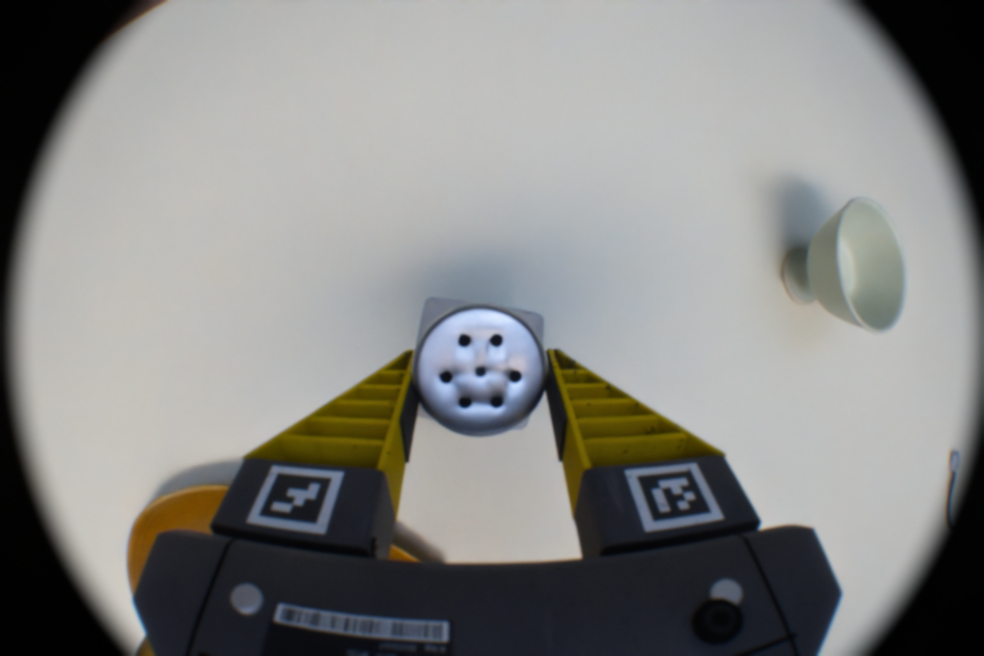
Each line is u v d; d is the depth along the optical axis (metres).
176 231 0.207
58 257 0.195
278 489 0.082
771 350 0.238
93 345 0.200
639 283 0.230
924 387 0.257
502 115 0.223
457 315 0.126
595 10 0.229
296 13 0.212
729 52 0.237
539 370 0.128
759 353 0.237
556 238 0.226
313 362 0.215
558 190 0.226
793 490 0.240
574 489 0.101
